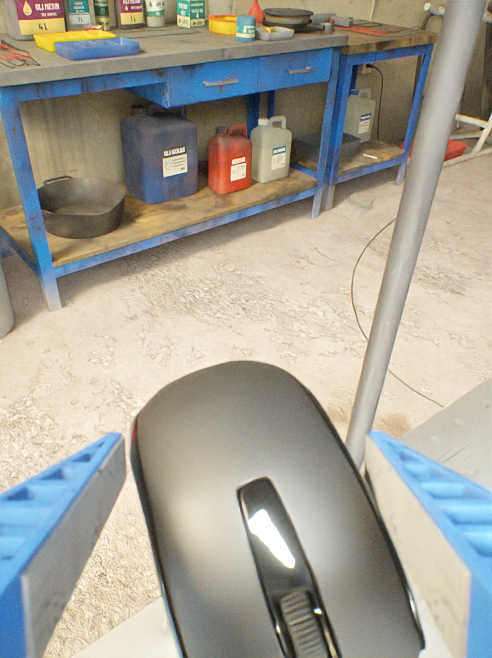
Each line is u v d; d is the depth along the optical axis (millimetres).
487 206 2989
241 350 1898
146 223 2226
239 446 140
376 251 2523
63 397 1680
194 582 128
